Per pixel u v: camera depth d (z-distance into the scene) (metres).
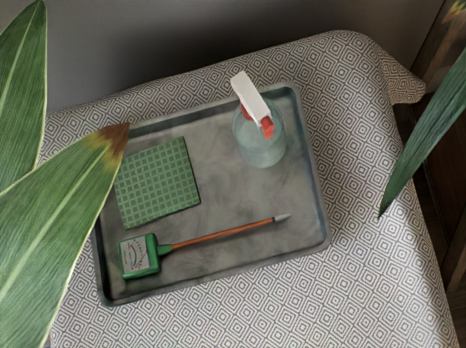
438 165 1.819
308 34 1.690
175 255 1.357
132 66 1.652
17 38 1.161
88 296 1.361
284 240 1.338
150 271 1.337
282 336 1.298
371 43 1.423
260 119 1.205
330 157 1.371
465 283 1.877
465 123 1.837
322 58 1.419
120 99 1.448
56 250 0.791
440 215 1.803
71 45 1.545
